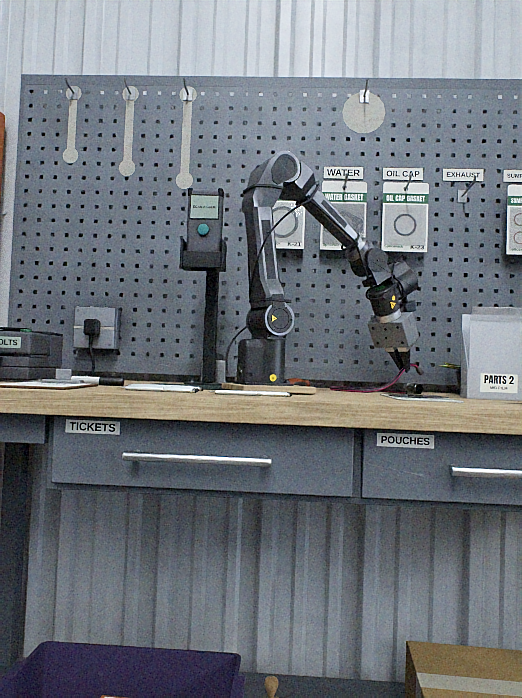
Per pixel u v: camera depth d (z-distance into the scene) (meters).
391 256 1.445
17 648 1.408
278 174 1.013
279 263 1.404
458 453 0.821
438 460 0.822
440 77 1.457
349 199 1.356
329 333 1.391
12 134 1.510
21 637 1.454
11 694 1.024
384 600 1.411
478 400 1.026
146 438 0.845
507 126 1.389
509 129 1.388
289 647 1.418
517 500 0.814
